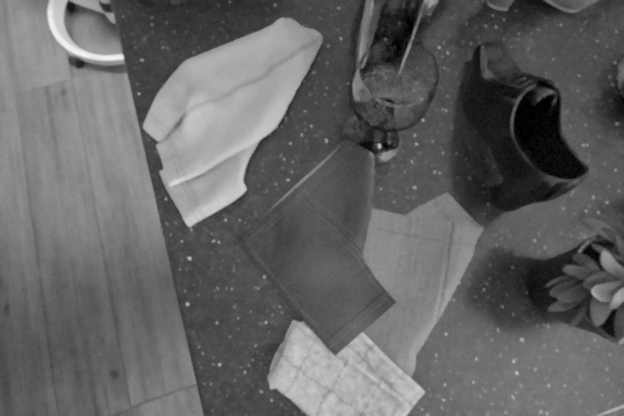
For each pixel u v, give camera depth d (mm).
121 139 1461
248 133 449
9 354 1249
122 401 1212
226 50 485
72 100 1507
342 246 420
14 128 1472
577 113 482
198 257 431
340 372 388
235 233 439
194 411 1205
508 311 416
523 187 374
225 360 401
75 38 1586
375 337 400
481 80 450
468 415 388
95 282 1313
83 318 1281
